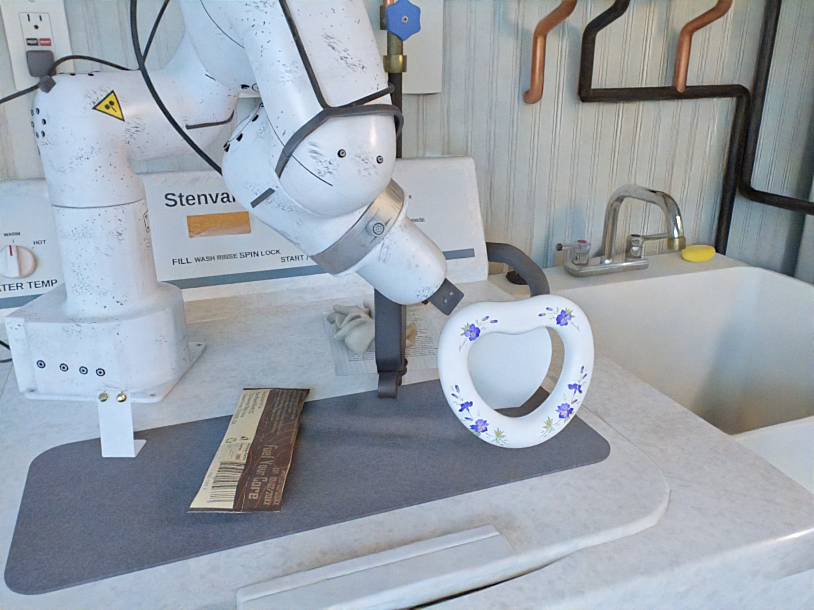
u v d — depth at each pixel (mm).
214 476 491
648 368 1241
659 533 475
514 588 427
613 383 686
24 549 448
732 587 466
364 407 622
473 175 984
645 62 1197
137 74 628
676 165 1289
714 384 1308
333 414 610
